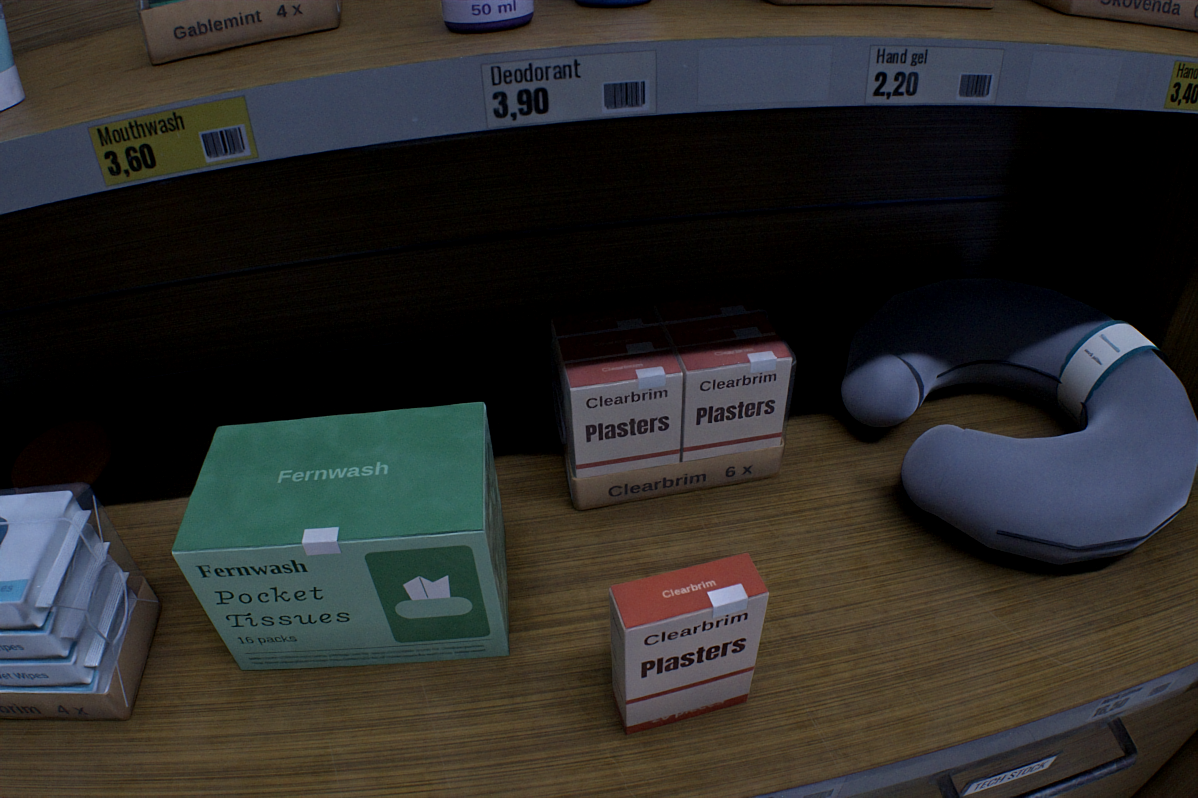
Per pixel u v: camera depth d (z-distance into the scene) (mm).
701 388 496
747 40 313
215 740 402
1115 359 515
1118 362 513
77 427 595
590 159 622
